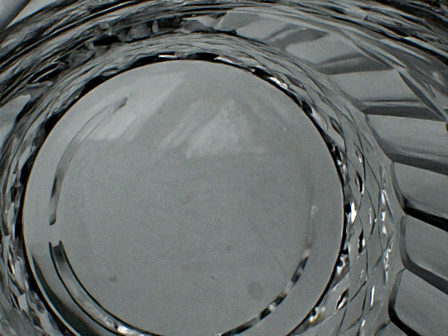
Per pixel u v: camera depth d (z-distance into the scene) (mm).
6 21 324
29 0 320
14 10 321
